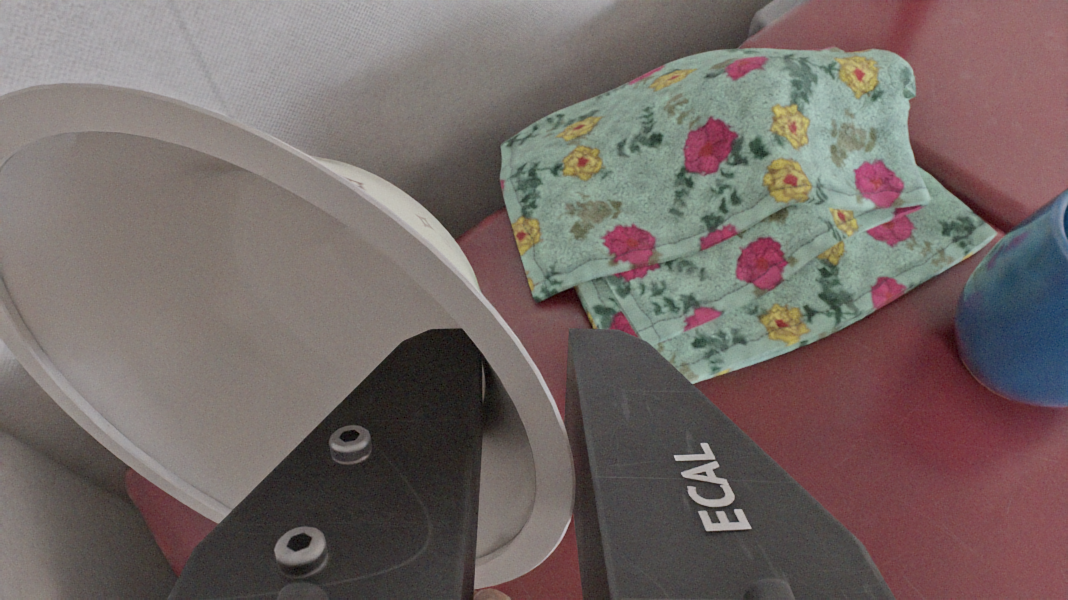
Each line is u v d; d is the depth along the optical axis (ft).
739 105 1.226
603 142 1.343
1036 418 1.123
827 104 1.243
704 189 1.261
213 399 0.575
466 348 0.434
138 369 0.546
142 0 1.023
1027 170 1.396
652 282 1.225
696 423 0.371
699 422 0.372
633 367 0.419
